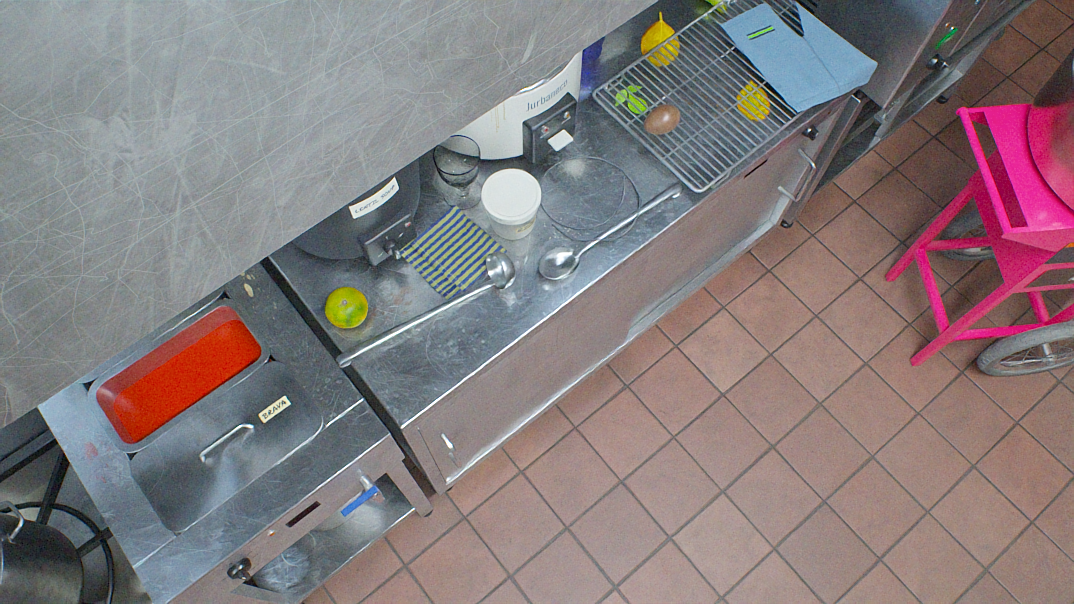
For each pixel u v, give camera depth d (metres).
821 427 2.377
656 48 1.796
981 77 2.904
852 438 2.364
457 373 1.521
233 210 0.311
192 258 0.316
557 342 1.815
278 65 0.272
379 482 2.126
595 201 1.675
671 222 1.656
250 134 0.287
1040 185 1.702
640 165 1.712
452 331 1.556
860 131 2.509
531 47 0.364
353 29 0.283
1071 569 2.218
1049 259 1.794
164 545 1.394
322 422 1.476
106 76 0.232
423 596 2.183
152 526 1.405
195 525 1.406
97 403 1.491
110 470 1.444
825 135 2.014
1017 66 2.926
